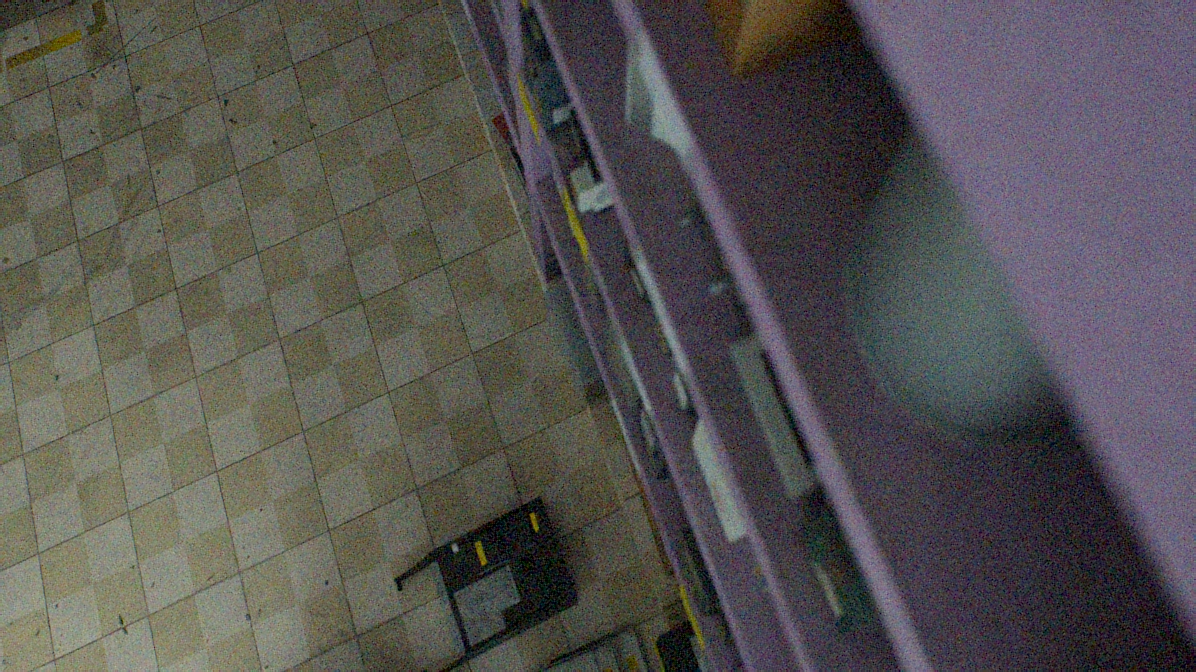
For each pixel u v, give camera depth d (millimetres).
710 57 968
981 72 445
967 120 468
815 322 872
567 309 2714
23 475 2917
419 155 3225
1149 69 346
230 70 3367
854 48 965
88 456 2928
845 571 1072
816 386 852
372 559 2794
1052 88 400
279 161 3239
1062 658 771
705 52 970
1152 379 398
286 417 2945
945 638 779
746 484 1250
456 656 2698
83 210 3208
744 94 952
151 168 3250
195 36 3420
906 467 826
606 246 1842
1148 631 775
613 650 2643
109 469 2913
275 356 3011
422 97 3298
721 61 966
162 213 3192
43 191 3238
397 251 3112
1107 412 435
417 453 2892
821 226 903
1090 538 800
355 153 3237
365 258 3109
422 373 2974
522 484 2849
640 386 1767
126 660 2728
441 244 3114
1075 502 810
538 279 3061
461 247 3108
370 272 3092
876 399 846
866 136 932
